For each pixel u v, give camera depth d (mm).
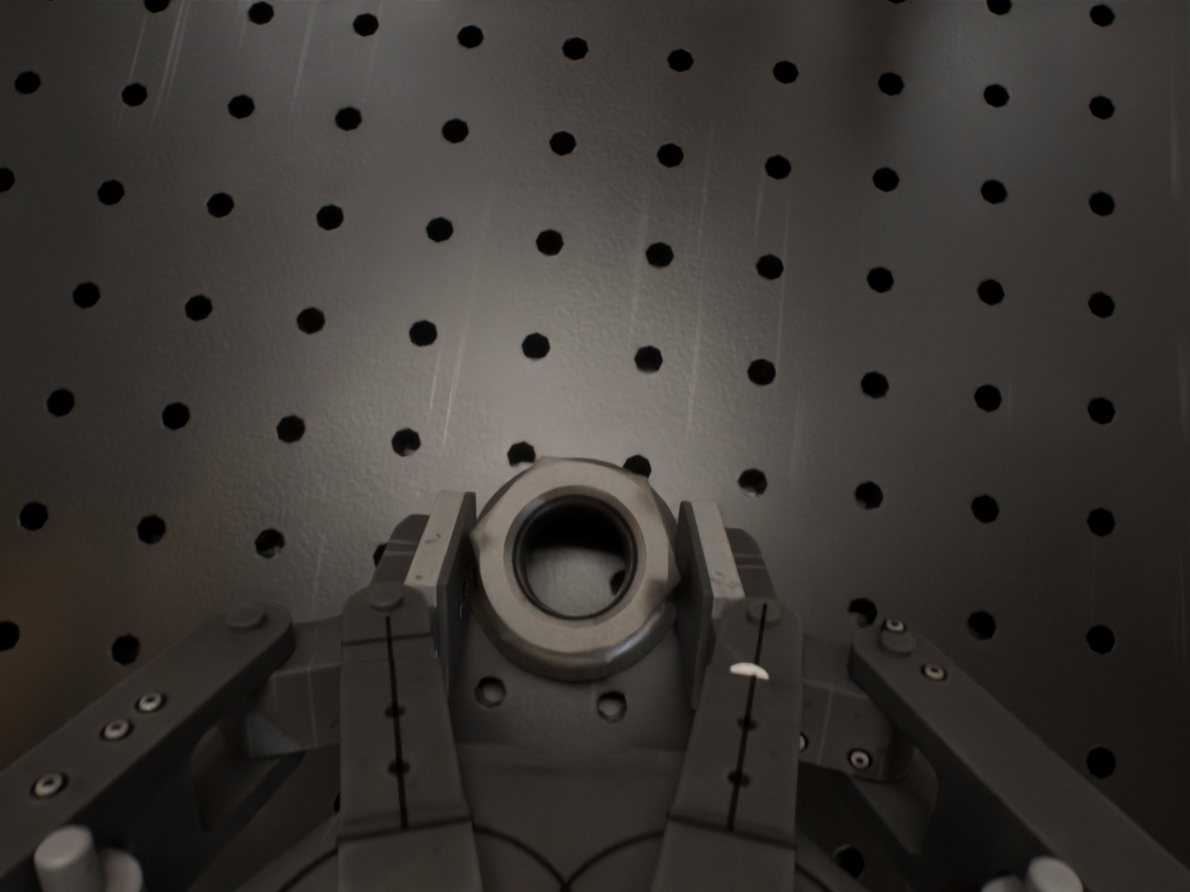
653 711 176
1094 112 210
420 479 184
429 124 200
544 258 194
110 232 194
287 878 84
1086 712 178
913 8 208
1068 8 209
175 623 178
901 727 113
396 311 192
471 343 190
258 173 197
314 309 193
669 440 187
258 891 82
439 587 134
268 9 208
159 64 202
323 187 197
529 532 161
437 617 136
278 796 172
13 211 194
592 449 186
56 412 189
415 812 82
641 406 188
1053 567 183
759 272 206
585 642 146
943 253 196
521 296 193
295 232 195
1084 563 183
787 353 191
